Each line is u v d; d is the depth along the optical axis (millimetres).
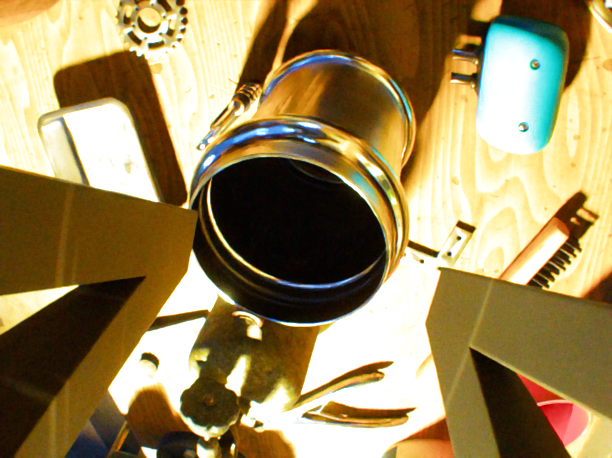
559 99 341
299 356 450
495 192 446
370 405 649
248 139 269
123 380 752
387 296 540
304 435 721
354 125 295
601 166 403
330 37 404
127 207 55
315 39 408
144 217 61
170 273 75
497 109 352
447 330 74
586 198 424
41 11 366
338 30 399
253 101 416
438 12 371
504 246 474
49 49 463
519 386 61
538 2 343
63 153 516
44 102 501
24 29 455
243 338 429
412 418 647
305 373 459
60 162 513
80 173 538
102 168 528
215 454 357
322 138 260
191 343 640
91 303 59
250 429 743
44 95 496
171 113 477
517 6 350
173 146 497
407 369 596
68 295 60
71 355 52
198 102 464
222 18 414
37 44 462
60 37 453
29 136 531
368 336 579
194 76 450
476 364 63
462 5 363
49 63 472
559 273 454
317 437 717
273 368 427
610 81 360
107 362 59
